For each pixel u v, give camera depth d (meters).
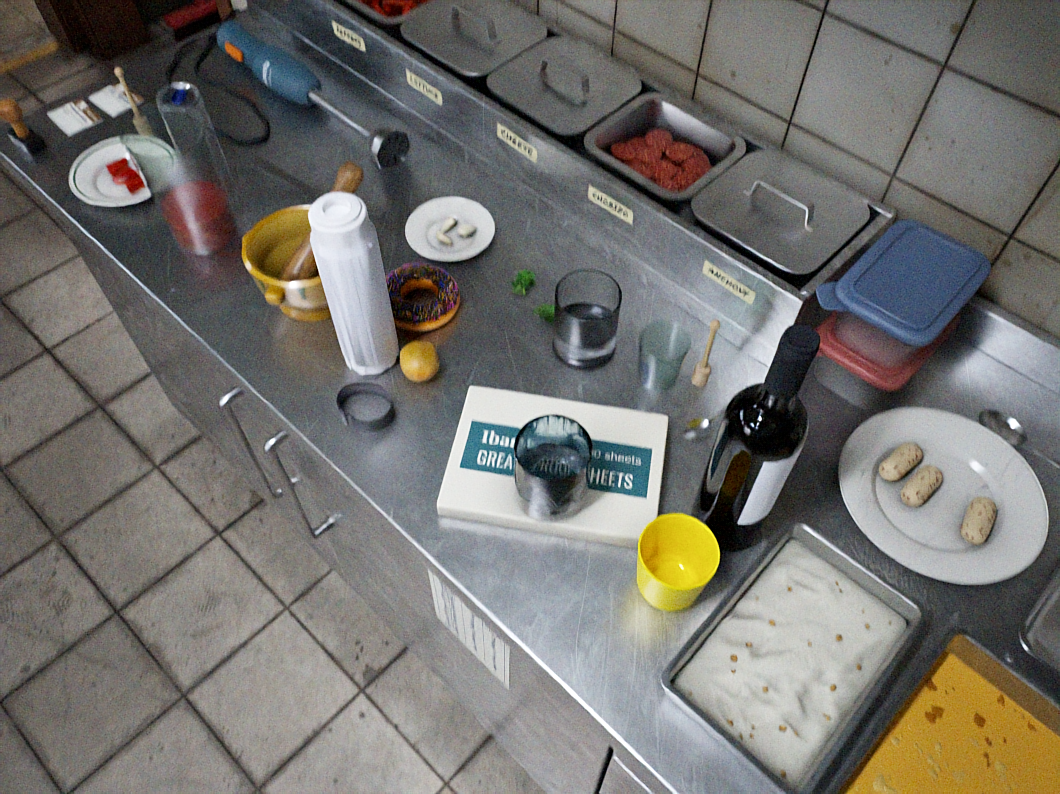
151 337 1.553
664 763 0.808
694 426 1.020
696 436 1.012
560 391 1.052
